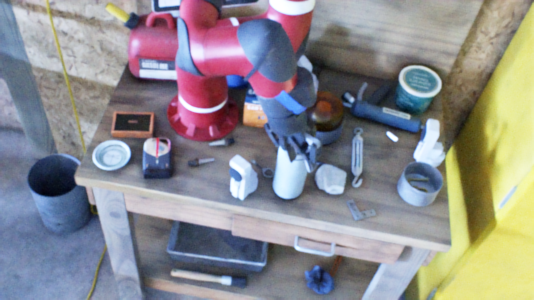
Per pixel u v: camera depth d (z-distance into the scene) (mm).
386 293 1715
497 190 1523
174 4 1266
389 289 1693
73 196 2156
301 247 1483
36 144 2444
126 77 1691
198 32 960
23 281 2164
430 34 1629
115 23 1827
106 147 1501
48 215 2209
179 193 1445
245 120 1593
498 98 1635
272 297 1984
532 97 1410
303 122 1047
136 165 1488
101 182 1450
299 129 1047
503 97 1598
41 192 2314
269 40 903
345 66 1773
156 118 1599
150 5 1709
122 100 1630
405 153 1601
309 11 1277
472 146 1780
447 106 1876
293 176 1366
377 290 1710
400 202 1491
